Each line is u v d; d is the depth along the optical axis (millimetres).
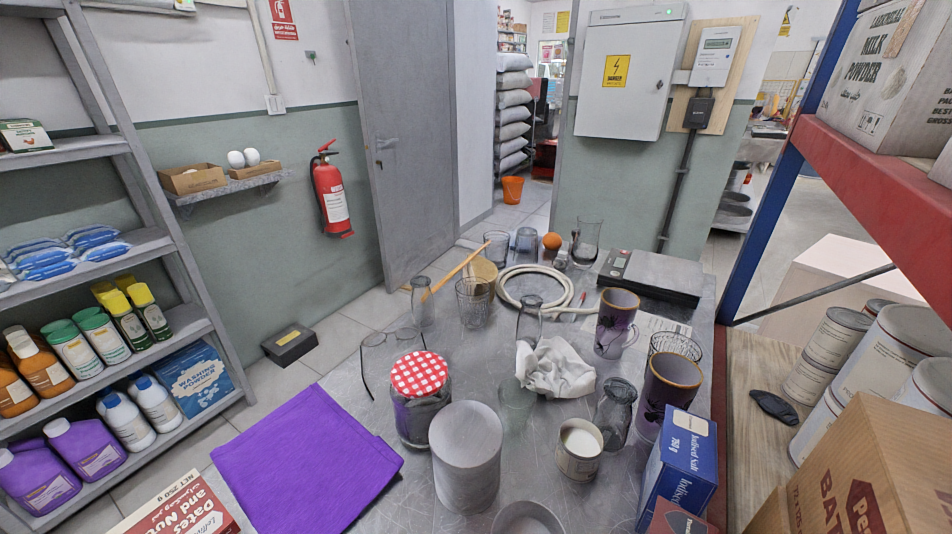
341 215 1922
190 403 1432
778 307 923
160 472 1378
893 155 399
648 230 2160
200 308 1486
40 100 1069
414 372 517
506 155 4484
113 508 1266
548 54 11516
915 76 368
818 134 582
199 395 1453
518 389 651
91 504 1279
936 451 303
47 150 944
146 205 1319
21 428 1024
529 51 11695
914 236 277
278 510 470
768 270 2643
